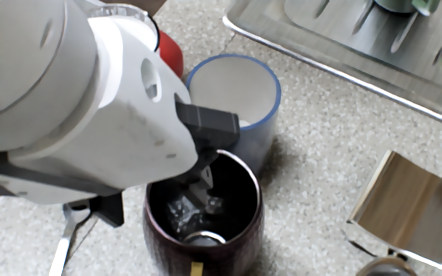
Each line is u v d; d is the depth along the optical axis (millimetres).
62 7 276
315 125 686
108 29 321
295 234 621
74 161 343
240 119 679
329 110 697
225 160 559
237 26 750
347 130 684
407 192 614
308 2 783
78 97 291
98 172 360
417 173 625
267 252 611
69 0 288
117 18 585
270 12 764
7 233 615
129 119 321
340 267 605
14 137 285
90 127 317
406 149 674
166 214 599
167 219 601
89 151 336
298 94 707
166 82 354
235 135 389
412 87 712
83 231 618
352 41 753
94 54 299
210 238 615
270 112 578
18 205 630
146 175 379
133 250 609
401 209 605
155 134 339
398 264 377
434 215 602
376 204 603
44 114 281
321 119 691
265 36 743
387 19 771
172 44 668
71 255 606
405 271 376
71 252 607
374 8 780
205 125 375
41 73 267
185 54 732
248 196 579
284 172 656
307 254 611
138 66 325
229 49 737
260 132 582
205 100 645
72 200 401
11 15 243
